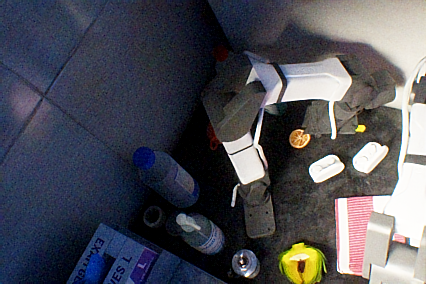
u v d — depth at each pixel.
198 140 1.250
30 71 0.820
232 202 1.087
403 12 0.795
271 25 1.034
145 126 1.136
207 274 0.963
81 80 0.924
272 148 1.158
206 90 0.797
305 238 1.027
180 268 1.006
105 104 0.999
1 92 0.784
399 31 0.844
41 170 0.905
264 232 1.056
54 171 0.933
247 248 1.065
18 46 0.786
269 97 0.759
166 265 0.967
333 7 0.874
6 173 0.839
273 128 1.182
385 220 0.581
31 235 0.931
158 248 0.959
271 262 1.030
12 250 0.902
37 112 0.857
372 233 0.587
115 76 1.000
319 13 0.911
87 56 0.919
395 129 1.065
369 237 0.593
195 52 1.223
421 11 0.773
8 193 0.855
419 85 0.671
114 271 0.893
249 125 0.776
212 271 1.070
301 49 1.063
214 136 1.180
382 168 1.035
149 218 1.190
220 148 1.213
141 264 0.901
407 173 0.609
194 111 1.301
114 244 0.920
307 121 1.046
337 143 1.101
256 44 1.144
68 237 1.022
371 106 0.897
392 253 0.615
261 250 1.051
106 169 1.062
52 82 0.866
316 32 0.974
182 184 1.079
